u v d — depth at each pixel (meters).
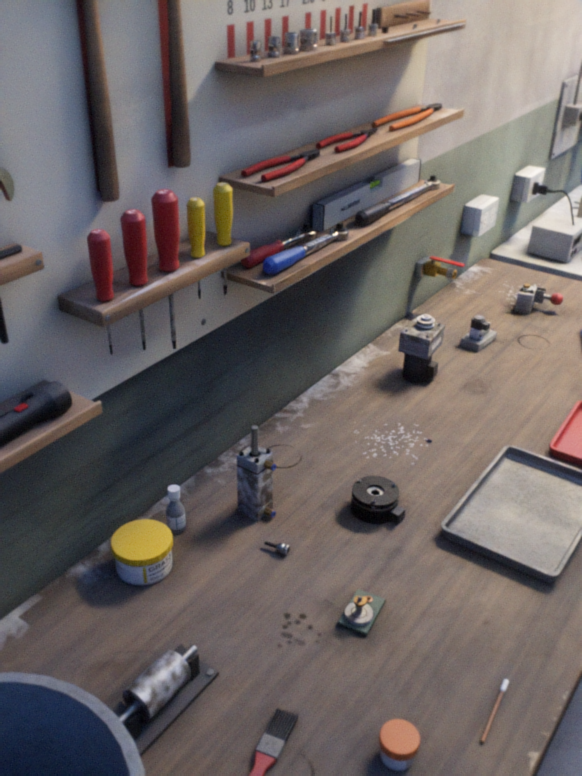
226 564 1.321
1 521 1.153
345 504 1.457
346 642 1.187
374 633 1.202
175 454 1.458
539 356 1.947
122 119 1.063
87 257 1.089
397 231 1.929
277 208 1.426
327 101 1.451
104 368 1.186
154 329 1.252
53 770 0.789
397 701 1.101
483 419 1.705
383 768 1.016
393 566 1.324
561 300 2.126
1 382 1.034
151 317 1.238
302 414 1.709
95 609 1.232
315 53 1.222
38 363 1.076
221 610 1.235
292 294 1.620
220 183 1.187
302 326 1.694
